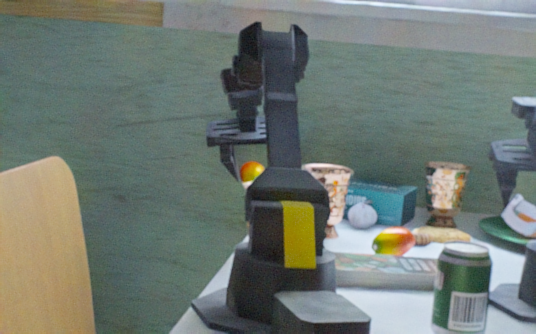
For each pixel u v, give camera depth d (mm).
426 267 1552
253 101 1855
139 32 2204
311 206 1305
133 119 2234
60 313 1802
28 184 1746
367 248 1750
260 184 1317
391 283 1510
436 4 2168
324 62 2155
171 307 2282
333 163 2182
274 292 1262
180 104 2214
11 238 1663
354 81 2151
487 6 2153
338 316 1165
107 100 2236
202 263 2257
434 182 1924
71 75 2241
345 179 1775
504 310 1426
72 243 1880
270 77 1434
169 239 2260
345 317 1163
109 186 2264
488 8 2153
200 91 2203
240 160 2211
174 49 2198
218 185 2227
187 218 2247
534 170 1675
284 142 1369
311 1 2082
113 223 2274
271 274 1263
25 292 1688
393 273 1508
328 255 1318
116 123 2241
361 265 1535
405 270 1524
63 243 1845
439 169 1909
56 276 1803
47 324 1751
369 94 2150
